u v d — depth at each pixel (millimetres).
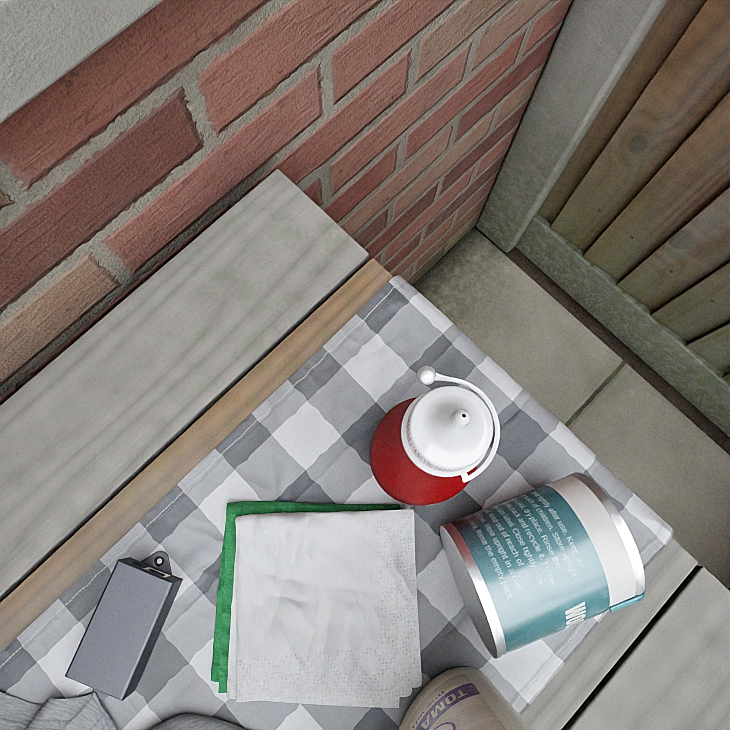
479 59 719
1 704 412
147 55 349
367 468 456
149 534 443
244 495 450
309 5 422
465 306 1386
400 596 429
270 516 429
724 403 1249
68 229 405
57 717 406
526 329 1376
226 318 483
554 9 784
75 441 458
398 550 433
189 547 441
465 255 1415
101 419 462
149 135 397
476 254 1416
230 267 493
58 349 501
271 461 456
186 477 453
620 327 1334
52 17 250
